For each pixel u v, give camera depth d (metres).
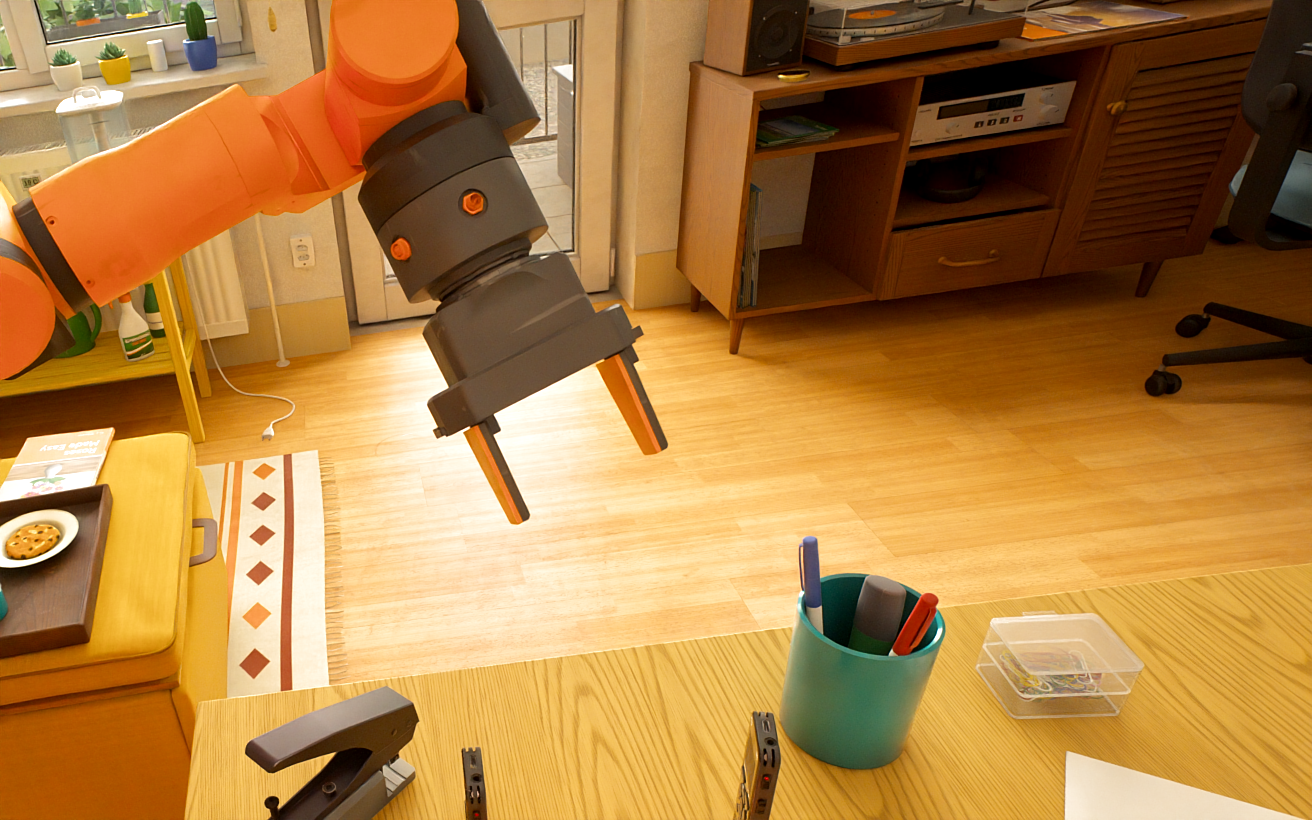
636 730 0.639
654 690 0.667
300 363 2.911
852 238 2.514
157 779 1.387
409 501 2.207
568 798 0.601
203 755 0.673
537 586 1.896
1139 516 1.829
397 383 2.713
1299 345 2.048
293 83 2.515
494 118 0.504
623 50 2.673
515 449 2.334
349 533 2.133
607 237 2.930
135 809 1.419
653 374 2.557
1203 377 2.193
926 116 2.247
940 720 0.613
